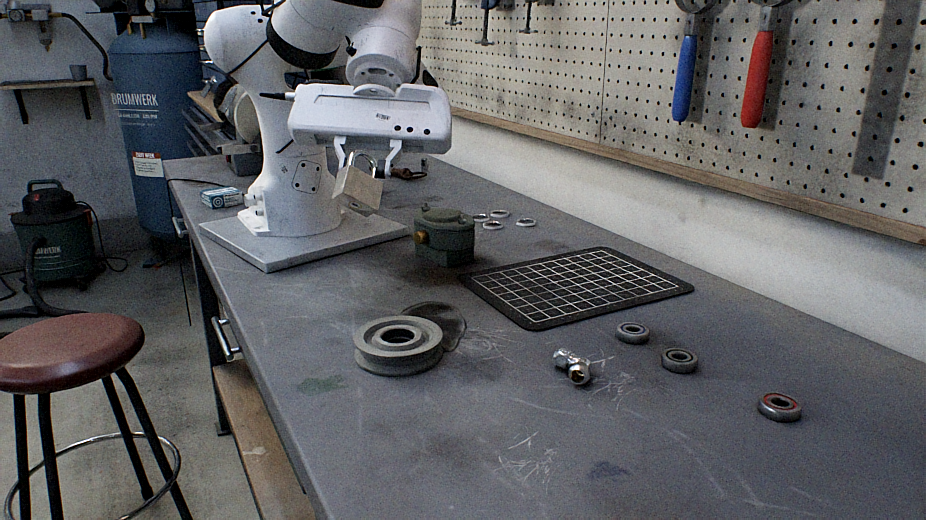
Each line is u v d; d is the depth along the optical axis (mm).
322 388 746
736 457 622
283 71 1120
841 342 829
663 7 1033
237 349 1017
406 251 1165
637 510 559
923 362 783
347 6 830
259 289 1015
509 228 1278
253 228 1208
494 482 594
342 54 1145
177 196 1561
